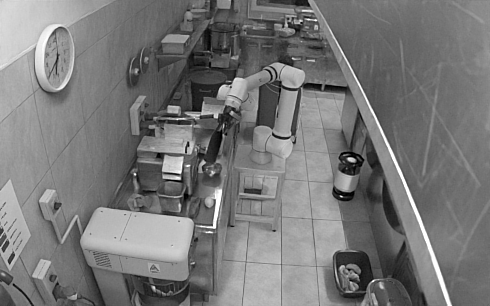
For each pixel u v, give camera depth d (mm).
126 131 2639
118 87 2386
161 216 2026
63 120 1677
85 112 1922
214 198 2628
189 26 3689
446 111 221
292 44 6039
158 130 2552
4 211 1215
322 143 5039
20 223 1330
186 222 2002
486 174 169
